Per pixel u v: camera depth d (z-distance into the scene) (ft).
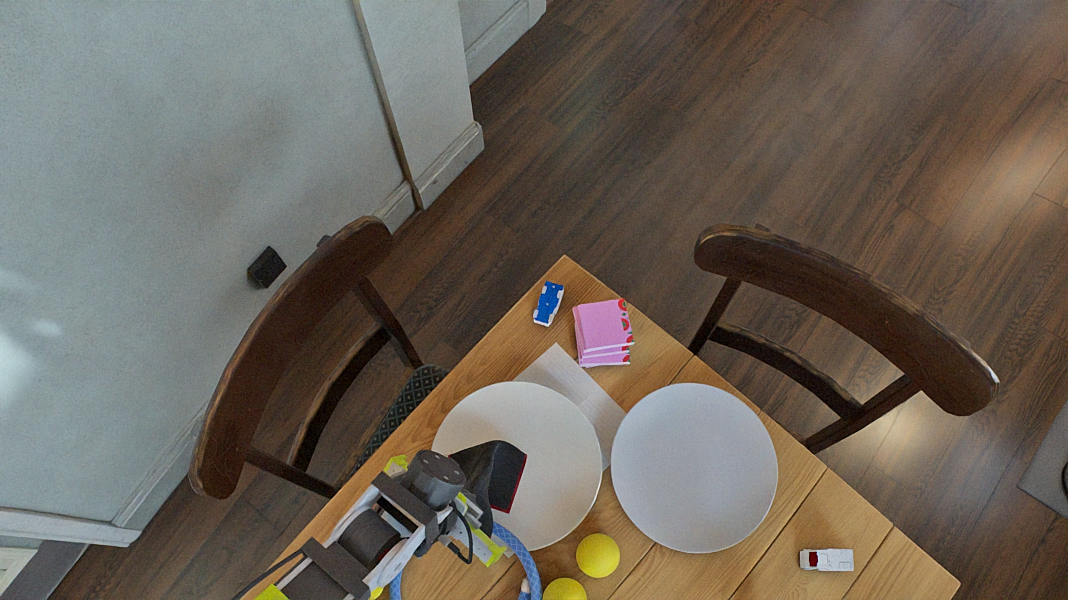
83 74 2.814
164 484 5.558
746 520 2.834
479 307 5.973
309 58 3.898
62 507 4.591
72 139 2.959
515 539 2.808
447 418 3.032
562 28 6.816
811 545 2.838
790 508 2.889
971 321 5.595
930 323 2.583
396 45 4.365
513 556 2.934
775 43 6.571
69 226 3.242
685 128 6.343
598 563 2.697
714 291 5.850
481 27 6.199
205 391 5.348
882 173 6.061
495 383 3.056
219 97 3.528
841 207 5.991
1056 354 5.454
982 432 5.326
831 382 3.372
